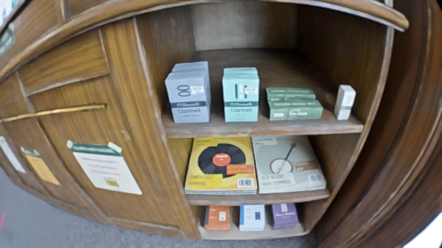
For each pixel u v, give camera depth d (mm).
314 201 615
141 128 367
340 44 402
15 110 389
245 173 591
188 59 689
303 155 611
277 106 371
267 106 421
